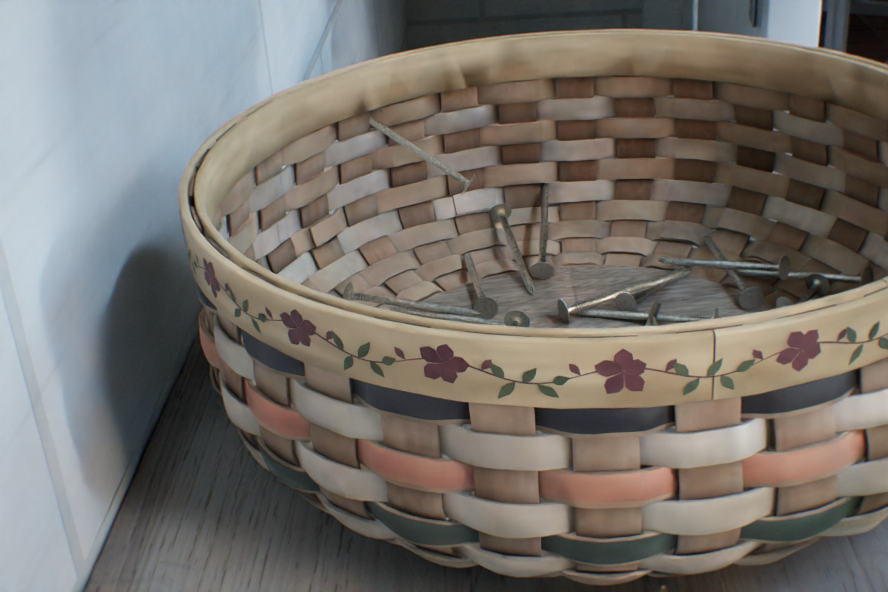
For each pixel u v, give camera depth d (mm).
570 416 337
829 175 560
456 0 1918
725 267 561
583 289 568
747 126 582
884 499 370
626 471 343
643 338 325
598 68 591
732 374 331
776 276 556
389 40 1639
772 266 545
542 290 570
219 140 484
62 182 436
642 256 644
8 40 394
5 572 376
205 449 509
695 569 366
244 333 389
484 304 545
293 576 434
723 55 566
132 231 513
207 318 439
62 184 436
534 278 581
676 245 601
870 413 352
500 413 344
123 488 488
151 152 545
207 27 655
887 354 347
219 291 393
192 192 440
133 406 505
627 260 598
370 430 365
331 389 369
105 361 473
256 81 775
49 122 426
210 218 459
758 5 1064
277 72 845
